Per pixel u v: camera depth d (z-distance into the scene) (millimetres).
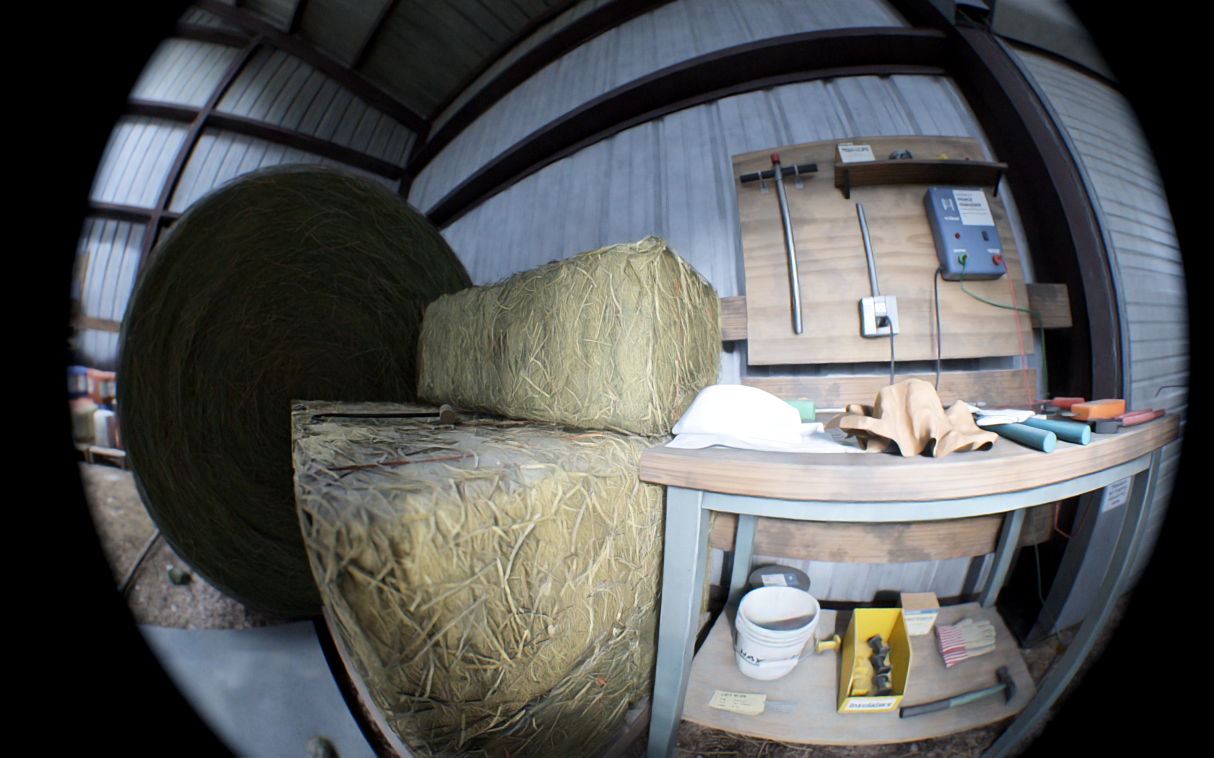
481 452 379
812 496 290
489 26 2384
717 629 691
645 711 464
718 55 1049
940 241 581
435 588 193
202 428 340
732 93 1197
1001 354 496
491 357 747
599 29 1800
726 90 1228
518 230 1940
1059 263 376
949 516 220
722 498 382
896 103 811
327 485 186
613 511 416
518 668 237
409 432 444
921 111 727
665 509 544
